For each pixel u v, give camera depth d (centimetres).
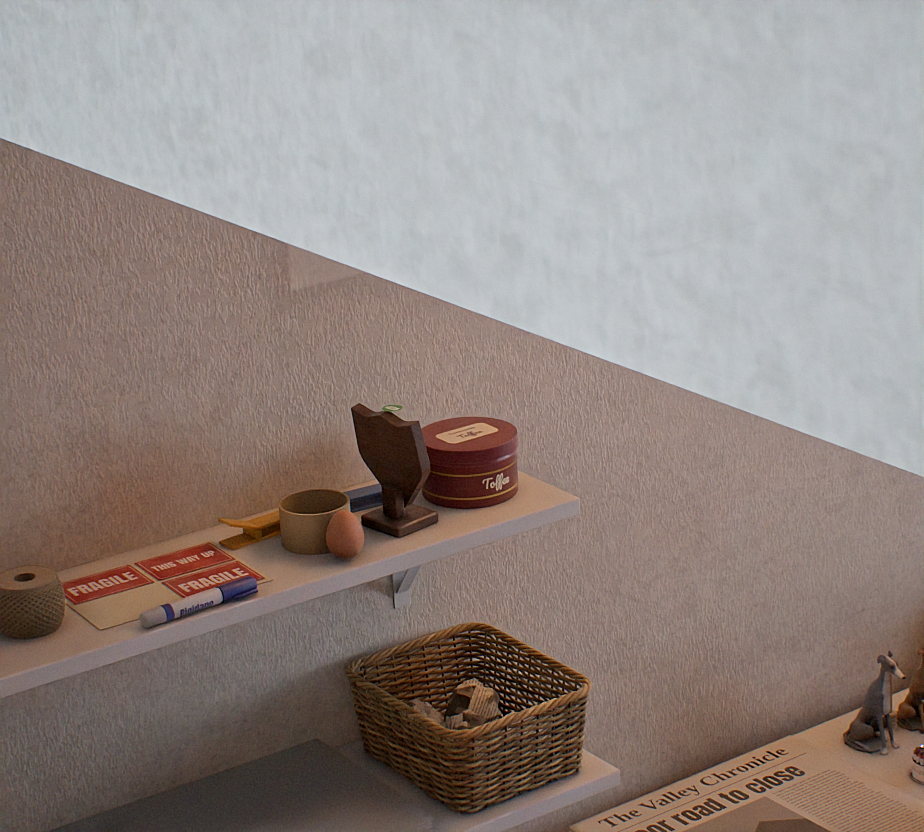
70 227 262.4
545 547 313.4
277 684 294.0
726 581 334.1
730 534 332.3
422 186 54.7
